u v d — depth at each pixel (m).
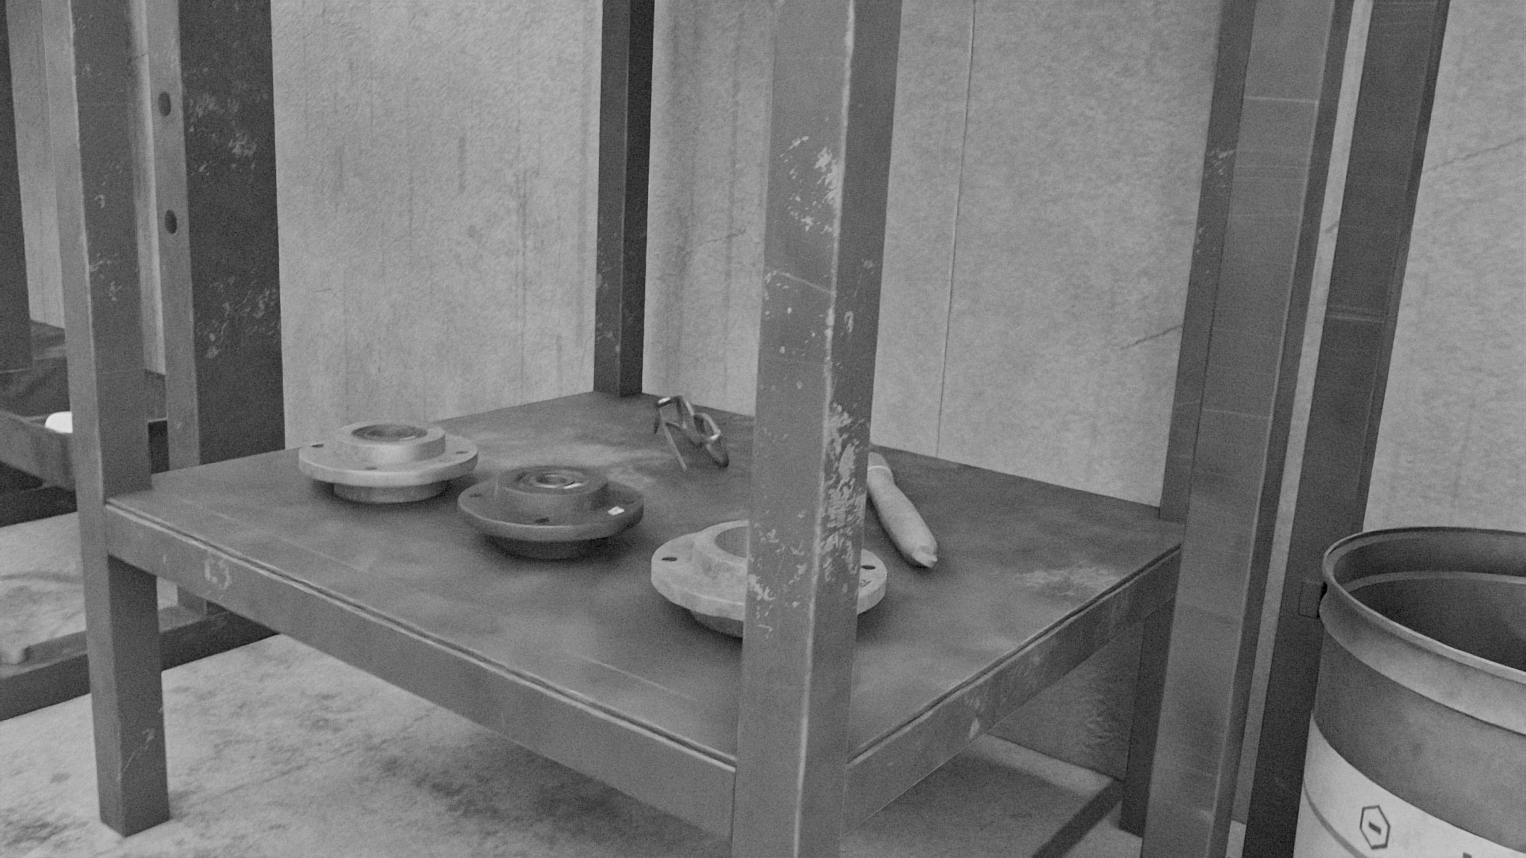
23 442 1.257
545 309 1.398
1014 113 1.043
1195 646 0.668
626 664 0.648
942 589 0.777
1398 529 0.777
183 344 1.157
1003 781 1.068
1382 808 0.637
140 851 0.905
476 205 1.438
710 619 0.698
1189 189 0.970
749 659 0.542
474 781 1.022
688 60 1.231
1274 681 0.869
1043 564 0.832
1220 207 0.885
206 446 1.177
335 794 0.992
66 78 0.803
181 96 1.101
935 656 0.679
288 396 1.711
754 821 0.555
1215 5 0.939
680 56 1.236
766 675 0.538
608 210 1.220
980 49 1.052
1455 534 0.785
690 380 1.291
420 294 1.519
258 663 1.210
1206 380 0.644
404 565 0.768
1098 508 0.963
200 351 1.156
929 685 0.643
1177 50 0.959
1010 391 1.083
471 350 1.480
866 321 0.511
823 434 0.502
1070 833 0.994
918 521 0.831
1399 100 0.771
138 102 1.819
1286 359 0.627
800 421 0.507
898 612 0.737
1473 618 0.790
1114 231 1.009
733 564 0.683
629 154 1.201
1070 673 1.090
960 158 1.079
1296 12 0.593
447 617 0.695
